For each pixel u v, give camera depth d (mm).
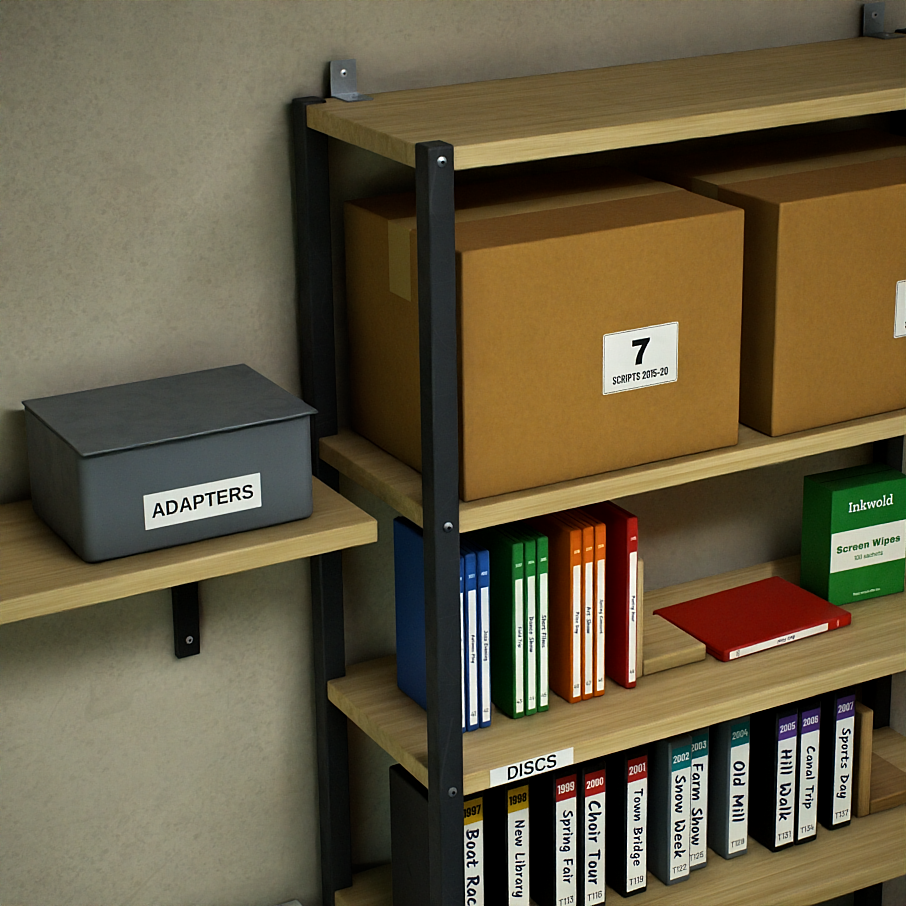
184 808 2345
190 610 2265
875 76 2240
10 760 2226
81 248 2116
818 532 2499
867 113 2160
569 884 2354
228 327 2217
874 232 2226
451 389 1998
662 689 2307
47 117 2064
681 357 2145
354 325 2228
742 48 2444
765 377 2222
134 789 2307
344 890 2422
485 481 2069
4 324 2098
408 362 2126
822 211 2184
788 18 2465
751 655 2385
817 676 2333
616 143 2021
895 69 2278
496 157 1960
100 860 2310
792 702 2457
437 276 1958
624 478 2131
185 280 2180
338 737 2368
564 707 2269
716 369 2171
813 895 2416
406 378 2136
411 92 2206
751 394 2249
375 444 2233
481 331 2022
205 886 2385
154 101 2113
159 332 2181
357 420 2260
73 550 2016
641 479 2141
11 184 2064
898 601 2521
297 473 2066
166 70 2111
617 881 2402
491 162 1959
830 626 2441
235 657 2326
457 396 2041
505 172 2333
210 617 2298
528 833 2313
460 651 2083
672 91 2183
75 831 2286
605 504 2288
